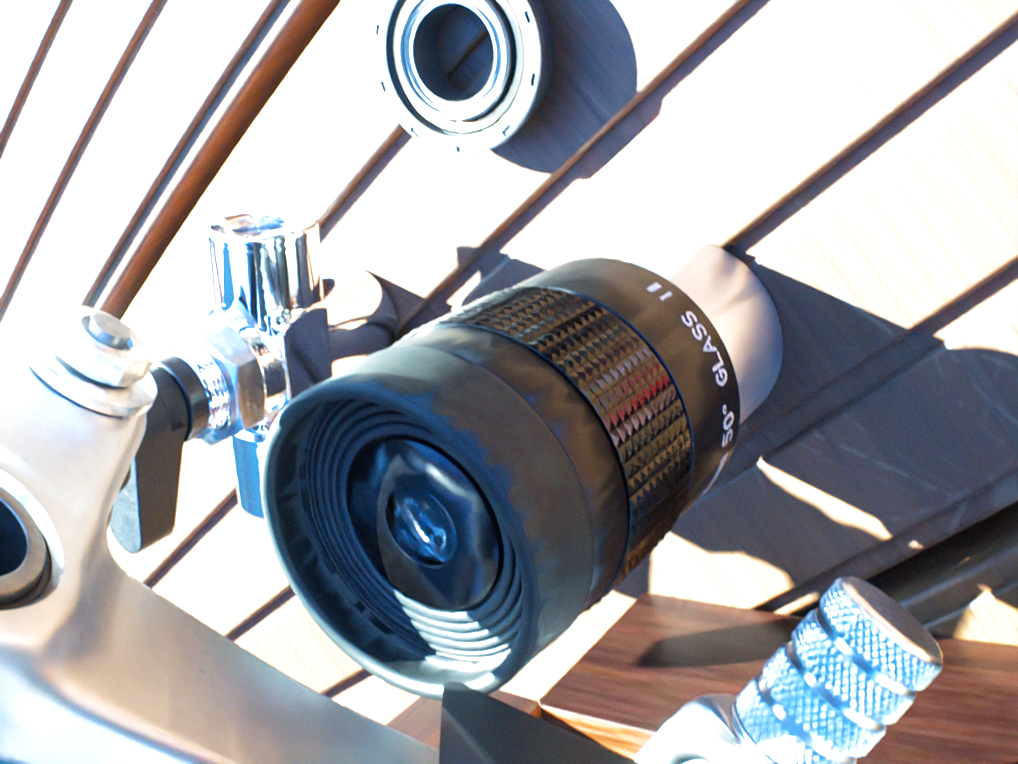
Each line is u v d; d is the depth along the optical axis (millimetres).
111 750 74
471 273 197
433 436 113
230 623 280
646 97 166
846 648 111
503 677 111
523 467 106
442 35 181
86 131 247
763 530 179
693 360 134
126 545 173
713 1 153
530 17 163
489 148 175
